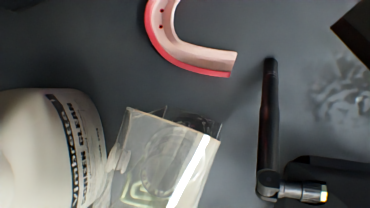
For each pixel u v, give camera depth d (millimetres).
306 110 310
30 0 300
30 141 216
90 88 316
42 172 220
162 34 308
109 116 316
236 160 312
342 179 237
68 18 316
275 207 273
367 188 234
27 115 221
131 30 314
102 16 315
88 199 274
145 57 314
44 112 231
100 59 315
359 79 307
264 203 312
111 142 316
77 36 316
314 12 308
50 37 317
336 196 229
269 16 310
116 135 316
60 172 231
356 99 308
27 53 318
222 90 312
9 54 318
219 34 311
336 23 52
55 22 316
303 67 309
